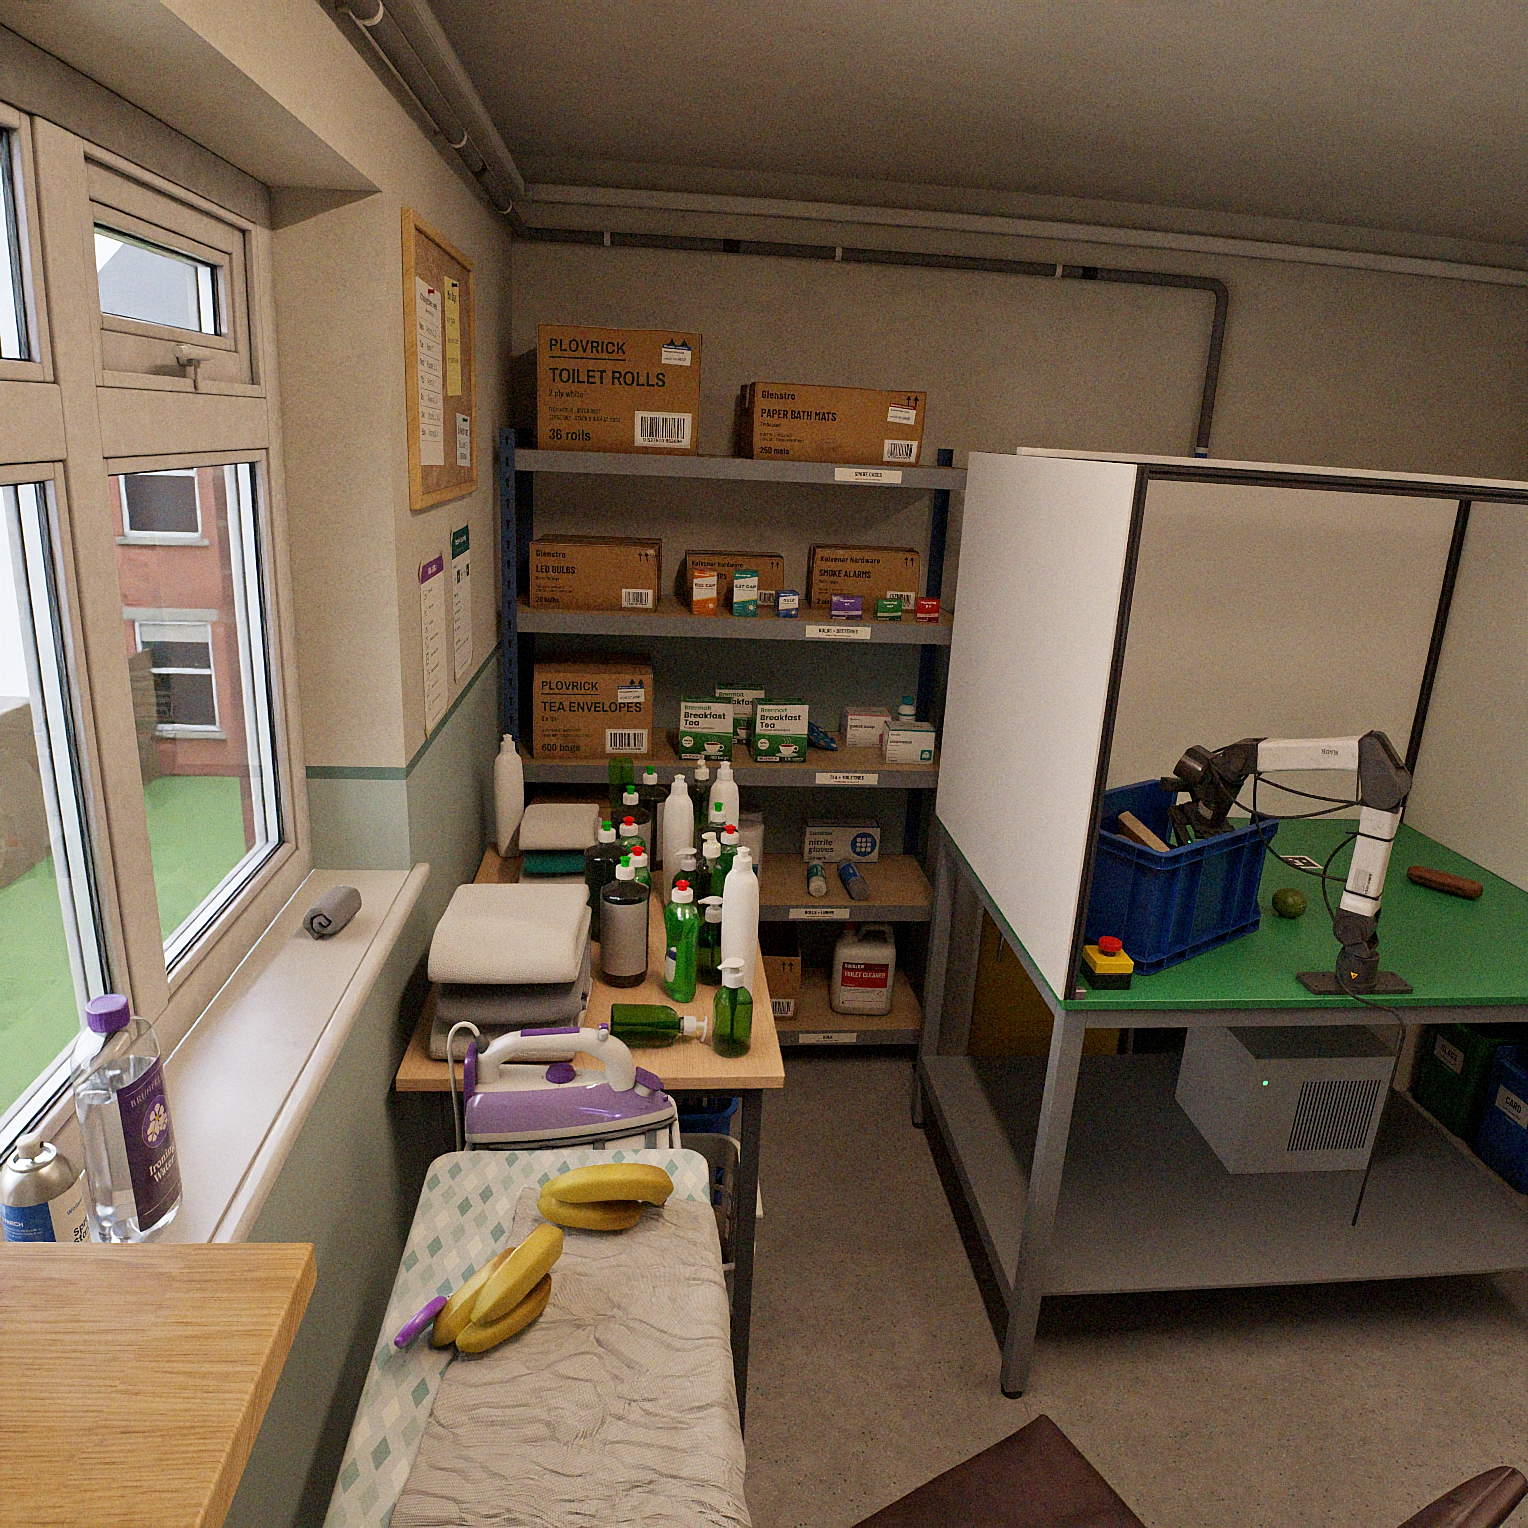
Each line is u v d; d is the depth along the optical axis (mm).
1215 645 2708
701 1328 1143
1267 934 2154
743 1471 995
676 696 3275
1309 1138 2472
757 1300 2361
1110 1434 2059
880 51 1924
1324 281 3101
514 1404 1040
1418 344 3181
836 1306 2355
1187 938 2014
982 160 2641
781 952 3446
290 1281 441
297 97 1152
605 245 2859
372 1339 1586
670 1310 1168
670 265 2924
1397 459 3278
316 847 1805
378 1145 1626
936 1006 2883
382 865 1826
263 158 1346
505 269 2771
